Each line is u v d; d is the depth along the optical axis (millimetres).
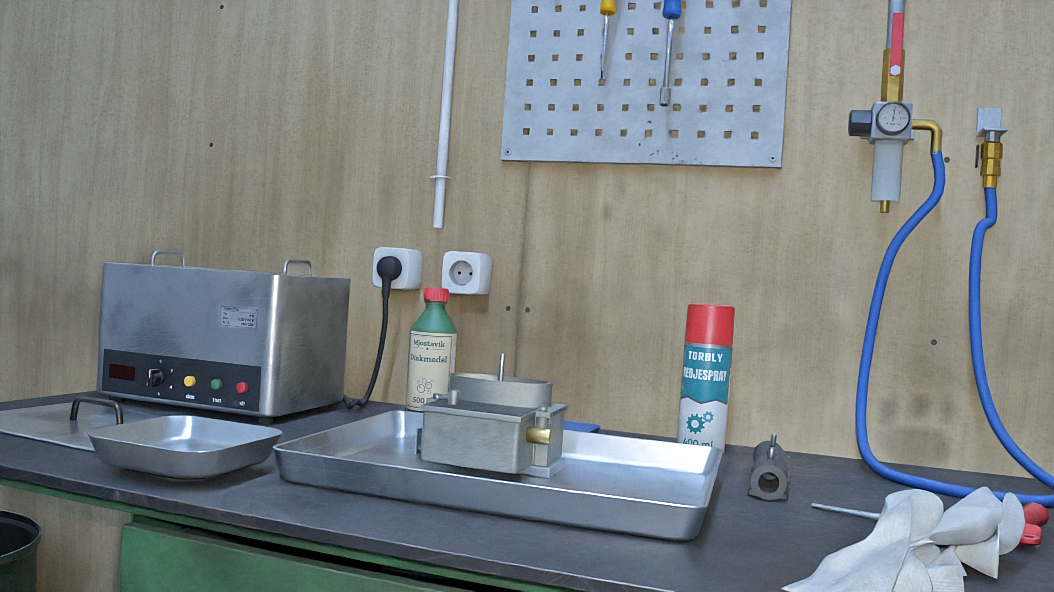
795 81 1196
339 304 1259
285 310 1117
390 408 1331
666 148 1236
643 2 1247
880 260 1160
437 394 944
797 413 1194
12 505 1656
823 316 1183
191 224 1518
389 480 784
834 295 1179
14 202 1656
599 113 1267
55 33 1625
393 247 1391
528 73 1302
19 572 1403
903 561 606
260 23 1475
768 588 615
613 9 1218
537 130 1298
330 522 706
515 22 1309
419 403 1240
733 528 772
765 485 916
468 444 877
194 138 1517
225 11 1498
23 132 1650
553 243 1307
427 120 1373
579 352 1293
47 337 1626
